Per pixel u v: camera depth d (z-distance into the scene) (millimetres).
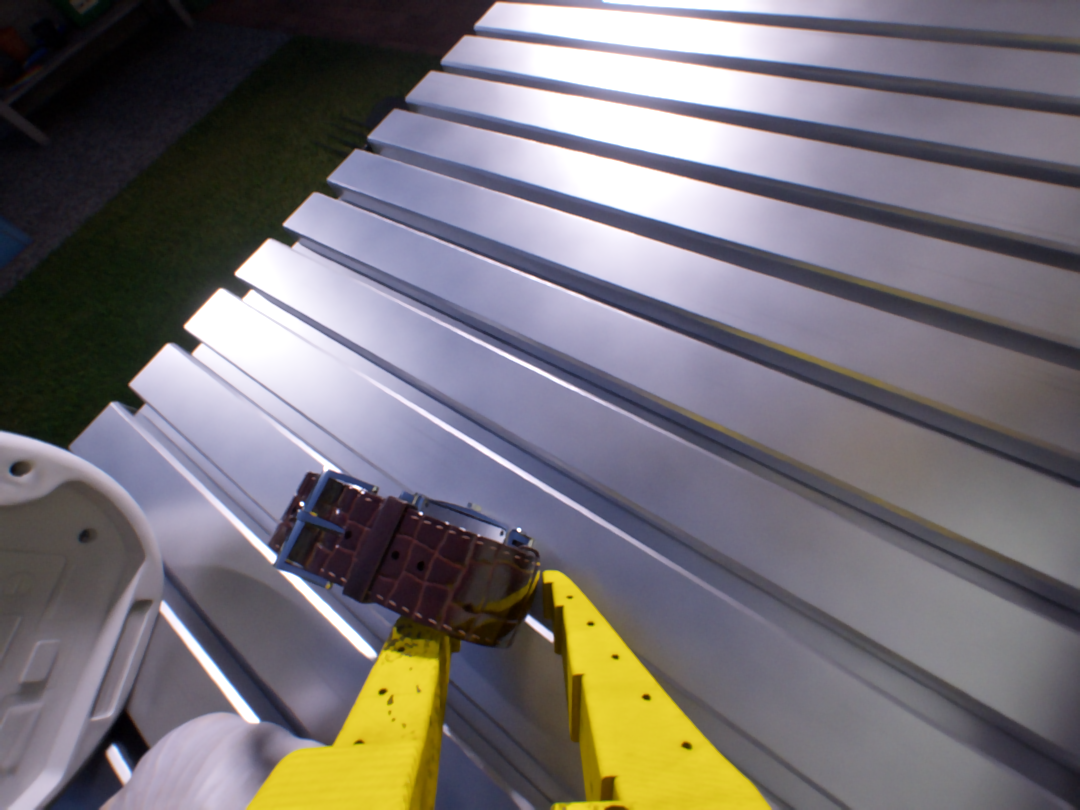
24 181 2369
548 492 142
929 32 192
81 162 2317
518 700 120
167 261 1754
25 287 1925
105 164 2249
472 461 152
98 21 2528
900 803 96
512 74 245
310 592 146
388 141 242
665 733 68
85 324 1720
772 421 136
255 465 171
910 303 145
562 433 149
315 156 1865
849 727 103
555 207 206
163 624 151
